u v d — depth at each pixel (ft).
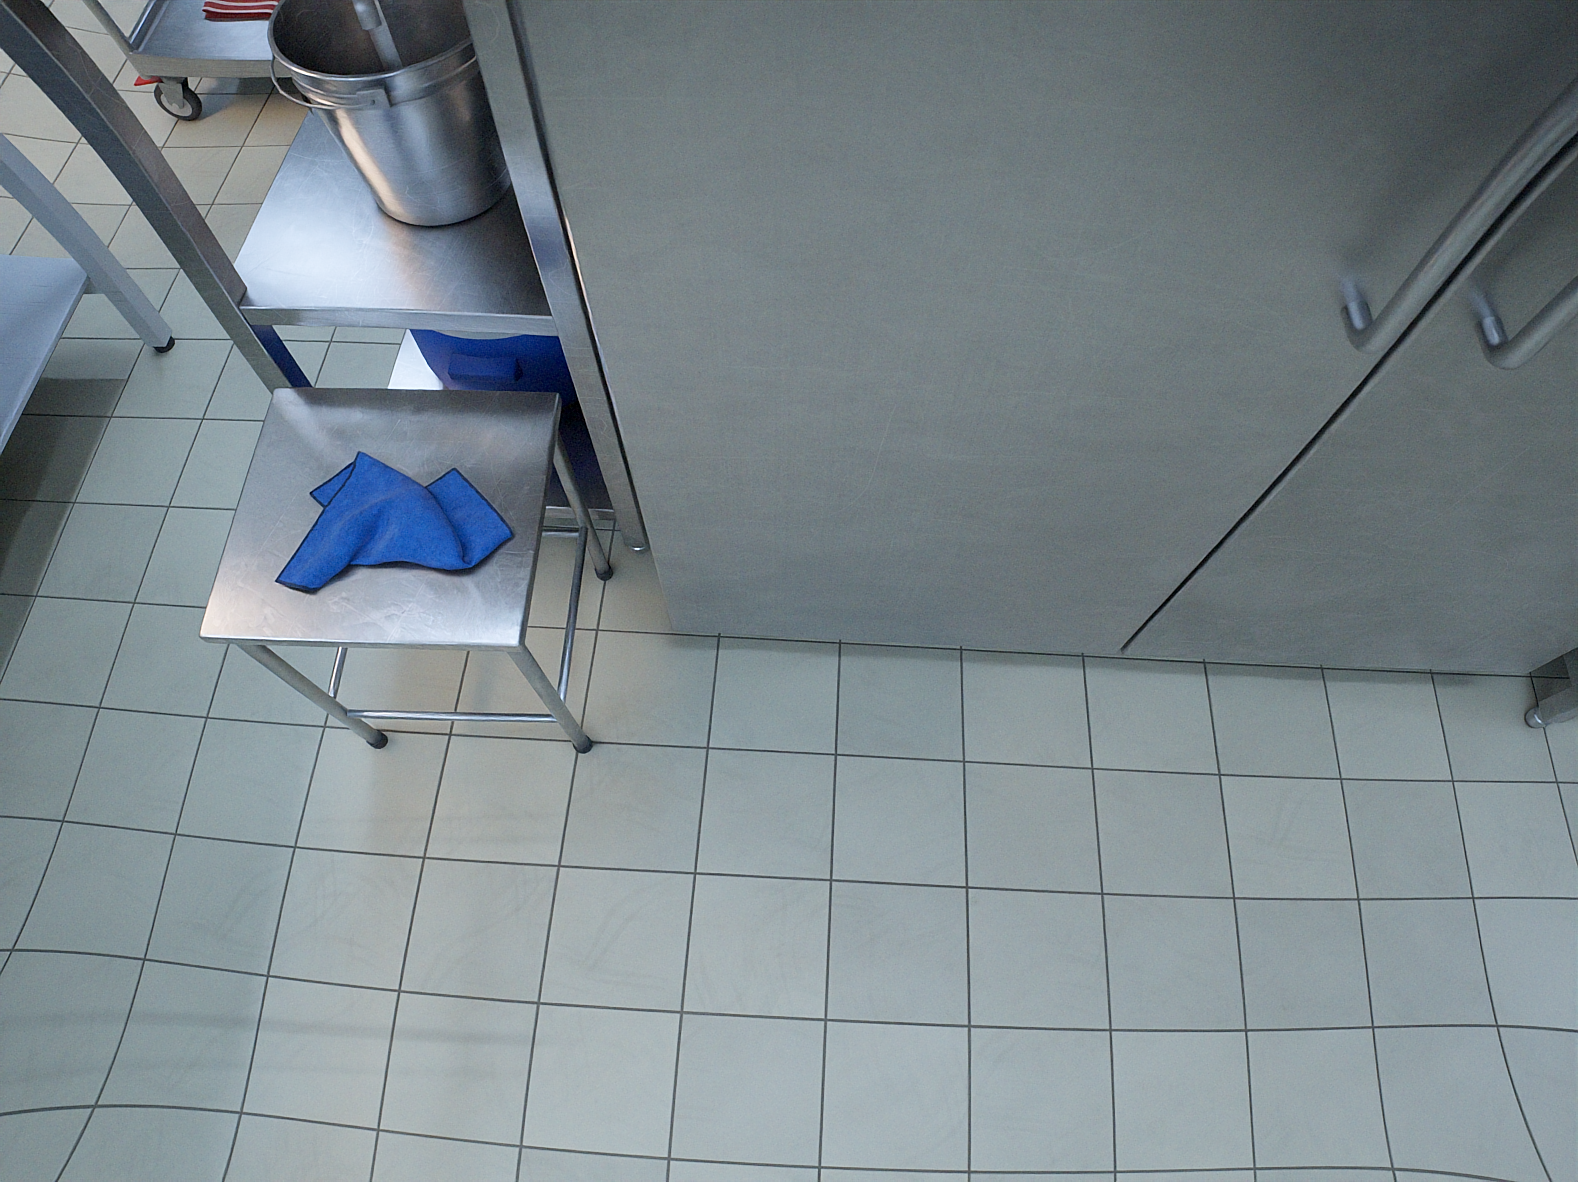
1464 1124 4.253
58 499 5.506
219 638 3.428
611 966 4.493
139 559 5.346
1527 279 2.301
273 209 3.843
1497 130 1.919
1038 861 4.771
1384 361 2.670
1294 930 4.650
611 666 5.156
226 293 3.516
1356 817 4.910
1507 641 4.430
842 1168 4.147
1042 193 2.185
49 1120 4.095
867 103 1.989
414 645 3.450
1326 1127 4.238
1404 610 4.160
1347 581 3.926
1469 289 2.353
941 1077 4.324
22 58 2.629
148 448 5.681
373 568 3.563
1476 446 2.988
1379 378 2.719
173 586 5.279
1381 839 4.860
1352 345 2.431
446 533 3.531
